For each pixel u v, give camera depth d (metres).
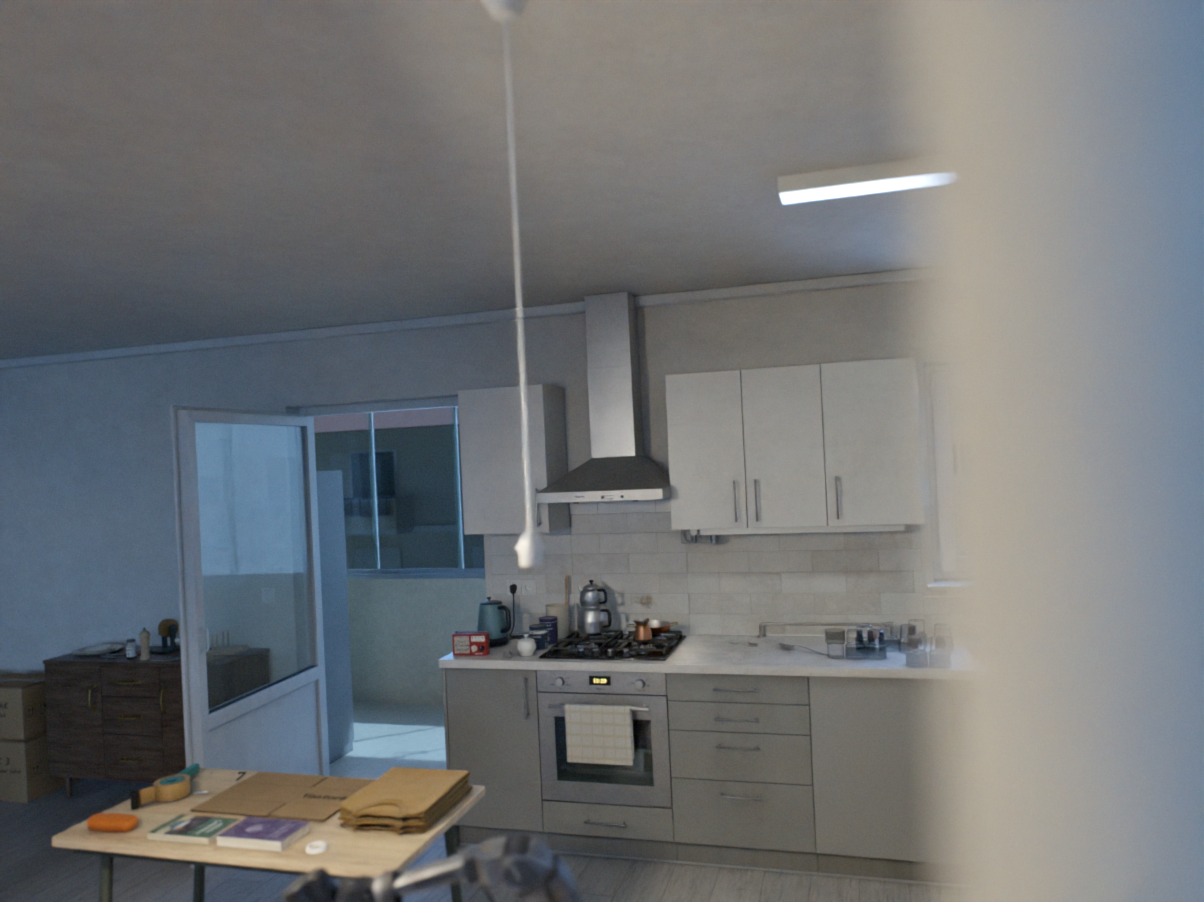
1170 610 0.050
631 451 4.284
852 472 3.870
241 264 3.379
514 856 1.435
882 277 4.089
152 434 5.323
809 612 4.240
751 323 4.314
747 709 3.738
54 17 1.530
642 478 4.063
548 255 3.469
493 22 1.619
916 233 3.393
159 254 3.171
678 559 4.417
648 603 4.462
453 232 3.061
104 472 5.426
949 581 0.144
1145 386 0.050
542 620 4.314
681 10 1.607
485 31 1.651
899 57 1.845
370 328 4.840
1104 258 0.051
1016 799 0.087
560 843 4.044
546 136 2.198
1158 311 0.050
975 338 0.100
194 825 2.589
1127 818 0.051
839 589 4.200
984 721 0.109
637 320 4.459
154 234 2.910
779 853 3.767
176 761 4.783
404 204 2.709
